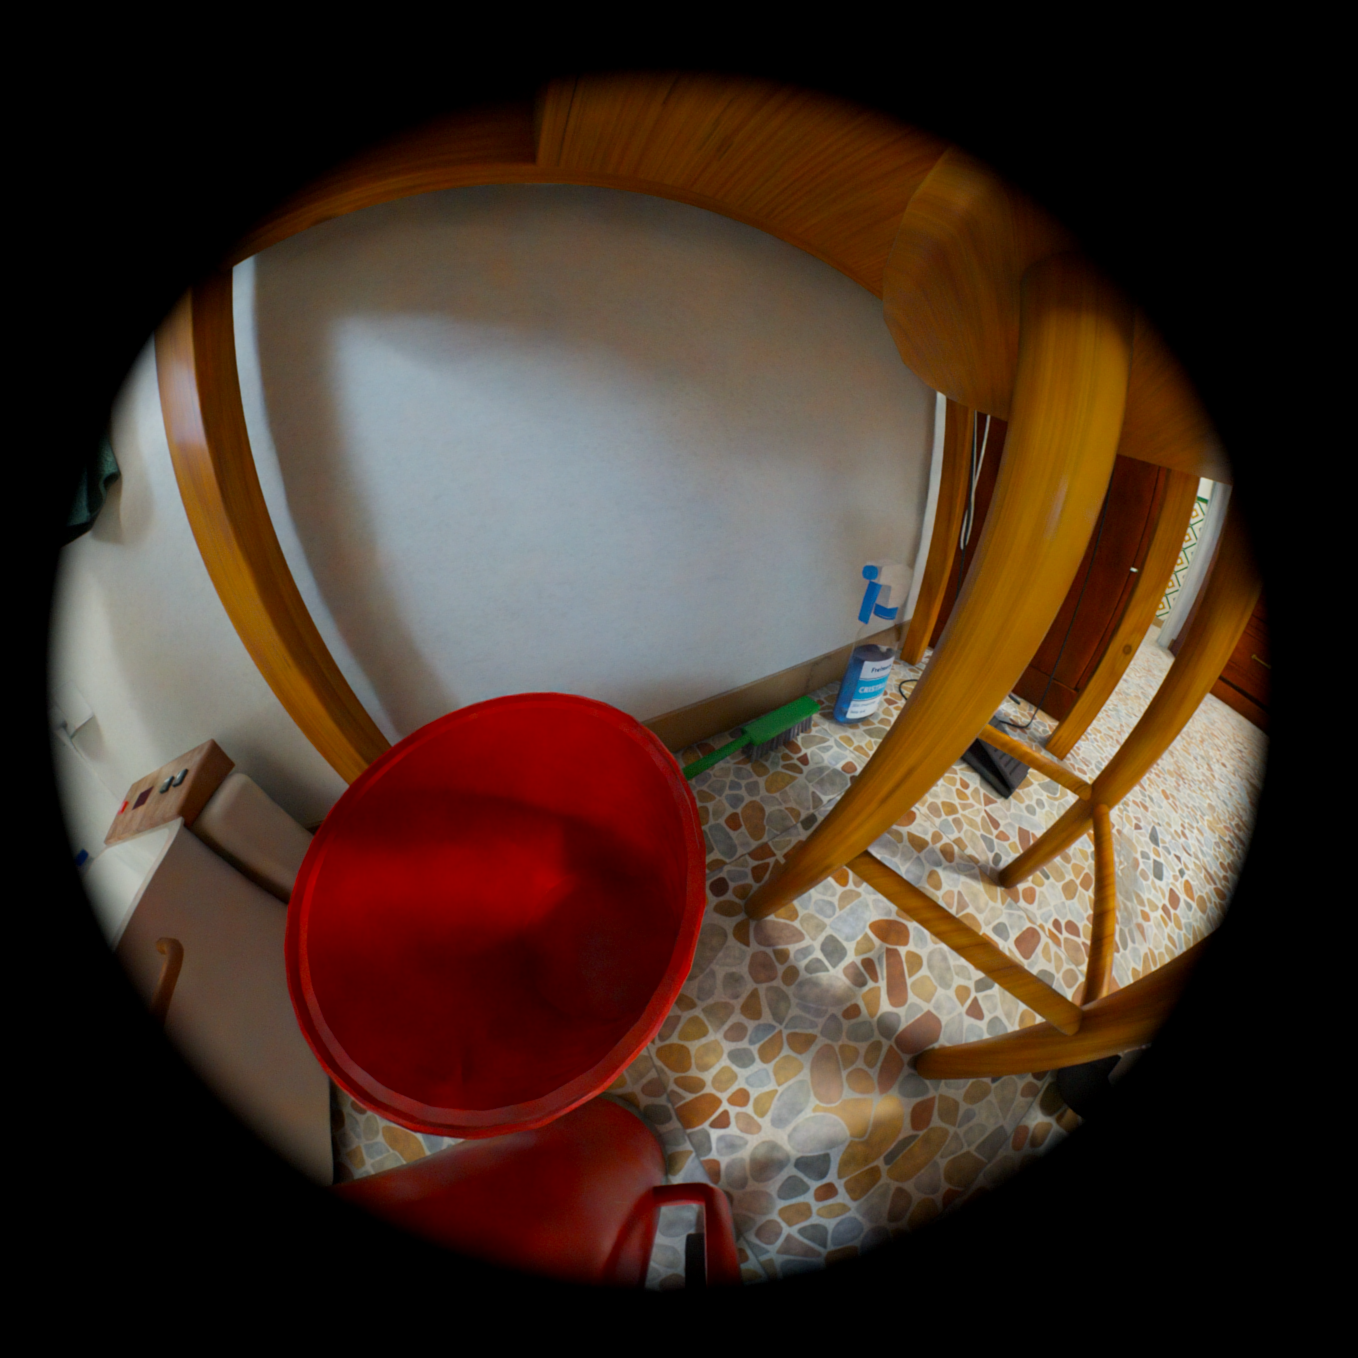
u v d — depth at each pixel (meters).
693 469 0.258
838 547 0.384
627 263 0.123
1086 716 0.210
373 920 0.095
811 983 0.172
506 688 0.298
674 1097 0.107
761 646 0.419
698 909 0.074
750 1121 0.083
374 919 0.096
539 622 0.280
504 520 0.220
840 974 0.172
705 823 0.337
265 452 0.088
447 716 0.171
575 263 0.113
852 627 0.496
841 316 0.192
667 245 0.117
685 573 0.315
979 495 0.369
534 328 0.140
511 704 0.185
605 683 0.346
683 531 0.290
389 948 0.092
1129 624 0.128
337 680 0.174
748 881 0.270
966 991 0.112
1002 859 0.196
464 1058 0.056
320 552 0.155
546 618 0.281
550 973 0.198
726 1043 0.142
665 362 0.191
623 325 0.161
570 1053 0.080
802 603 0.410
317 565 0.158
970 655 0.063
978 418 0.291
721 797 0.366
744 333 0.190
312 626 0.151
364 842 0.115
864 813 0.111
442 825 0.174
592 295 0.136
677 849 0.135
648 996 0.182
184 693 0.102
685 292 0.152
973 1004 0.099
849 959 0.181
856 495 0.348
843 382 0.247
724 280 0.150
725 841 0.314
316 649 0.153
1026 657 0.051
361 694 0.228
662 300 0.154
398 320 0.091
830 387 0.248
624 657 0.339
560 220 0.080
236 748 0.161
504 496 0.210
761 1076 0.114
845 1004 0.148
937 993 0.124
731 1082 0.113
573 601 0.283
